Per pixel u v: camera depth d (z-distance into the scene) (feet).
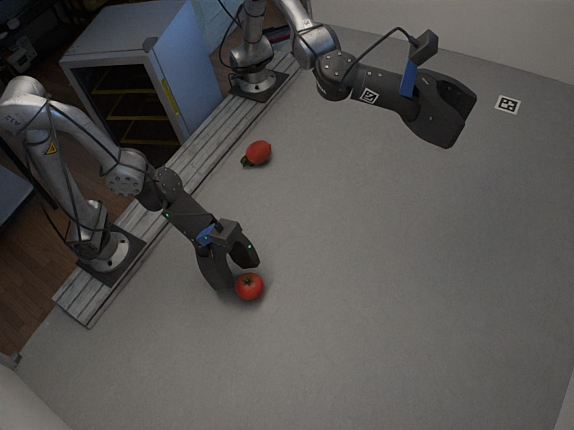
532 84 3.911
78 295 3.222
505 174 3.373
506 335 2.663
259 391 2.727
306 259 3.228
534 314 2.703
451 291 2.903
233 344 2.937
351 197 3.483
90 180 8.478
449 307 2.842
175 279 3.303
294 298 3.065
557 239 2.975
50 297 7.022
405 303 2.912
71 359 3.038
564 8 3.339
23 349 3.139
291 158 3.820
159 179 2.665
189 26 6.517
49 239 7.771
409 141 3.724
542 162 3.381
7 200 7.495
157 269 3.381
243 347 2.915
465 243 3.090
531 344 2.597
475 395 2.490
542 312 2.700
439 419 2.450
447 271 2.992
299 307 3.020
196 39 6.783
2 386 2.422
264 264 3.260
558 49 3.658
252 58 3.886
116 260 3.243
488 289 2.863
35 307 6.951
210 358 2.903
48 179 2.544
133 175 2.531
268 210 3.538
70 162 8.910
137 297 3.263
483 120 3.736
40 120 2.120
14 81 2.111
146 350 3.002
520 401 2.414
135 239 3.389
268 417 2.623
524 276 2.866
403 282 3.001
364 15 4.591
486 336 2.685
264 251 3.324
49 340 3.155
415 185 3.451
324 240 3.297
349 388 2.651
